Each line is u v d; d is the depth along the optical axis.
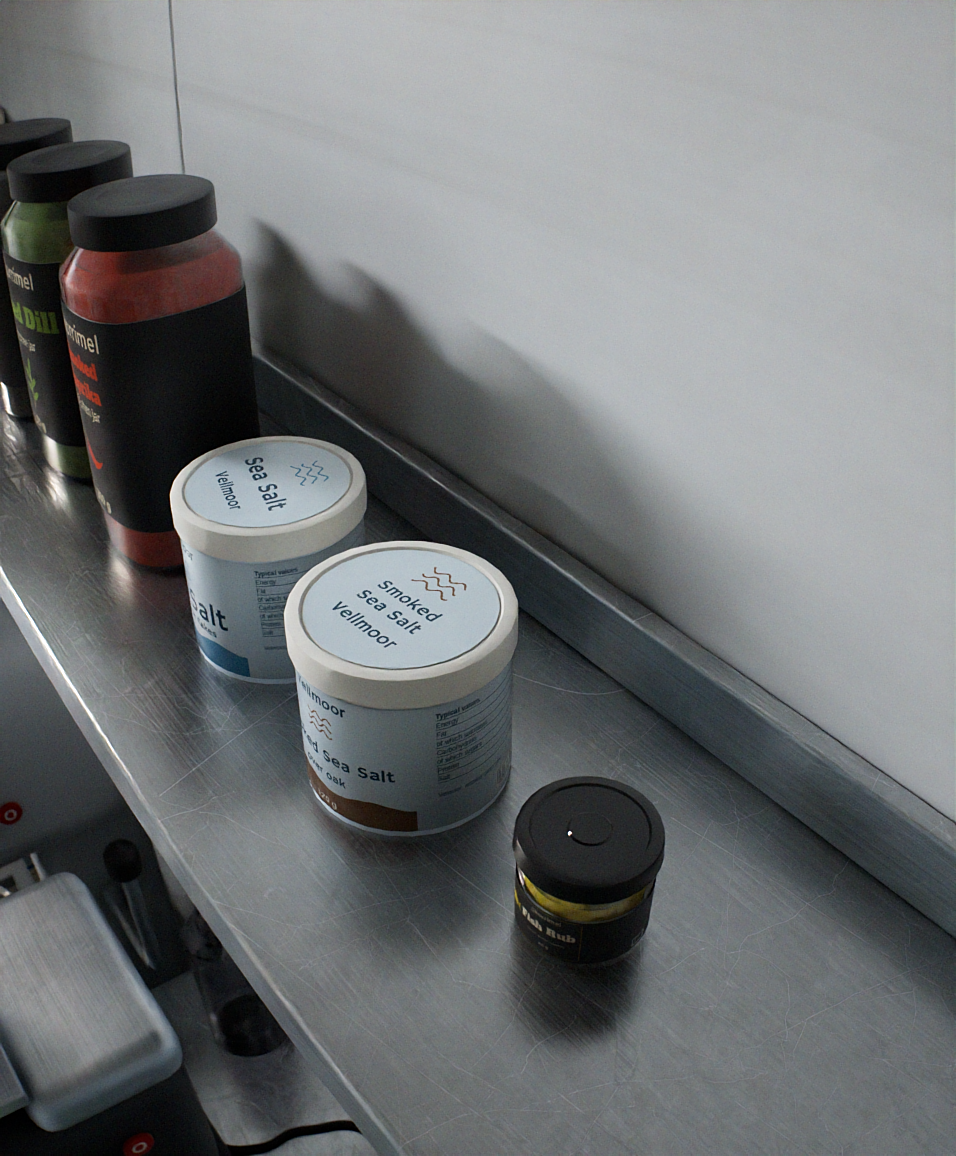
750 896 0.368
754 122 0.324
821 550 0.366
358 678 0.351
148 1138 0.752
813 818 0.389
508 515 0.502
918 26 0.266
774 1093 0.305
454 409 0.520
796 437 0.358
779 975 0.341
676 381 0.395
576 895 0.319
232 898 0.366
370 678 0.350
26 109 0.939
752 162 0.331
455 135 0.446
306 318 0.612
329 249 0.564
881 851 0.365
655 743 0.432
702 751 0.428
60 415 0.568
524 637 0.486
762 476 0.377
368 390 0.582
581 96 0.380
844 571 0.361
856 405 0.333
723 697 0.408
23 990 0.753
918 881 0.355
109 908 1.216
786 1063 0.313
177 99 0.660
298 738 0.432
